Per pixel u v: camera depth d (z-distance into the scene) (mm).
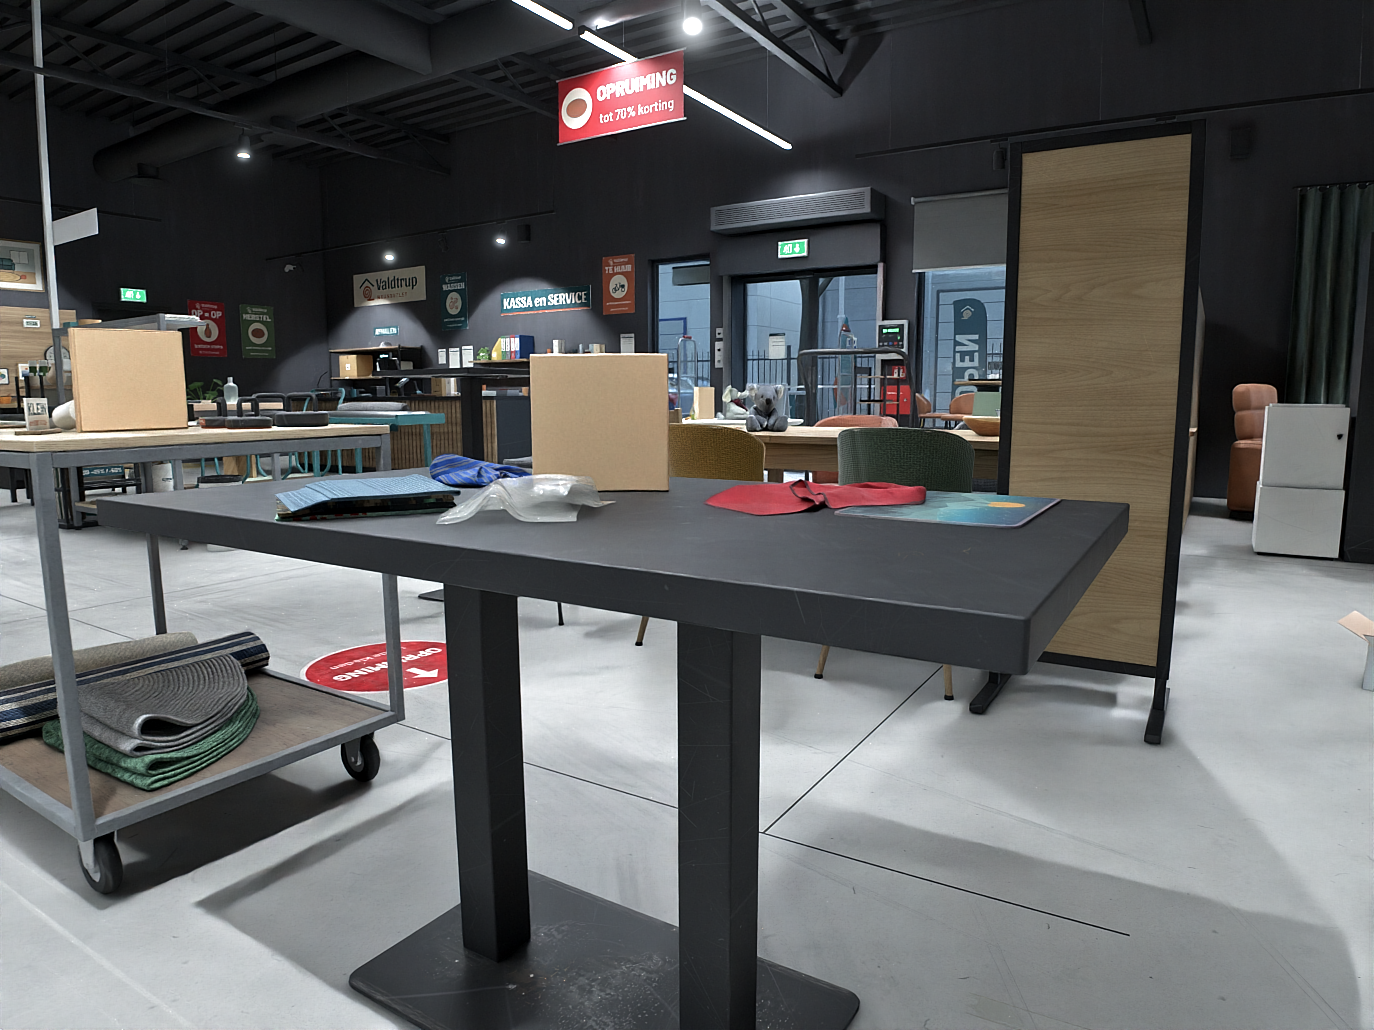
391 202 12887
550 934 1411
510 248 11734
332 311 13940
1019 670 547
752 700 1083
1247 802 1869
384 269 13146
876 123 8868
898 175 8819
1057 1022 1209
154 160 9582
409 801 1911
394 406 6709
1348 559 4625
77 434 1530
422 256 12667
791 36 8719
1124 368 2309
